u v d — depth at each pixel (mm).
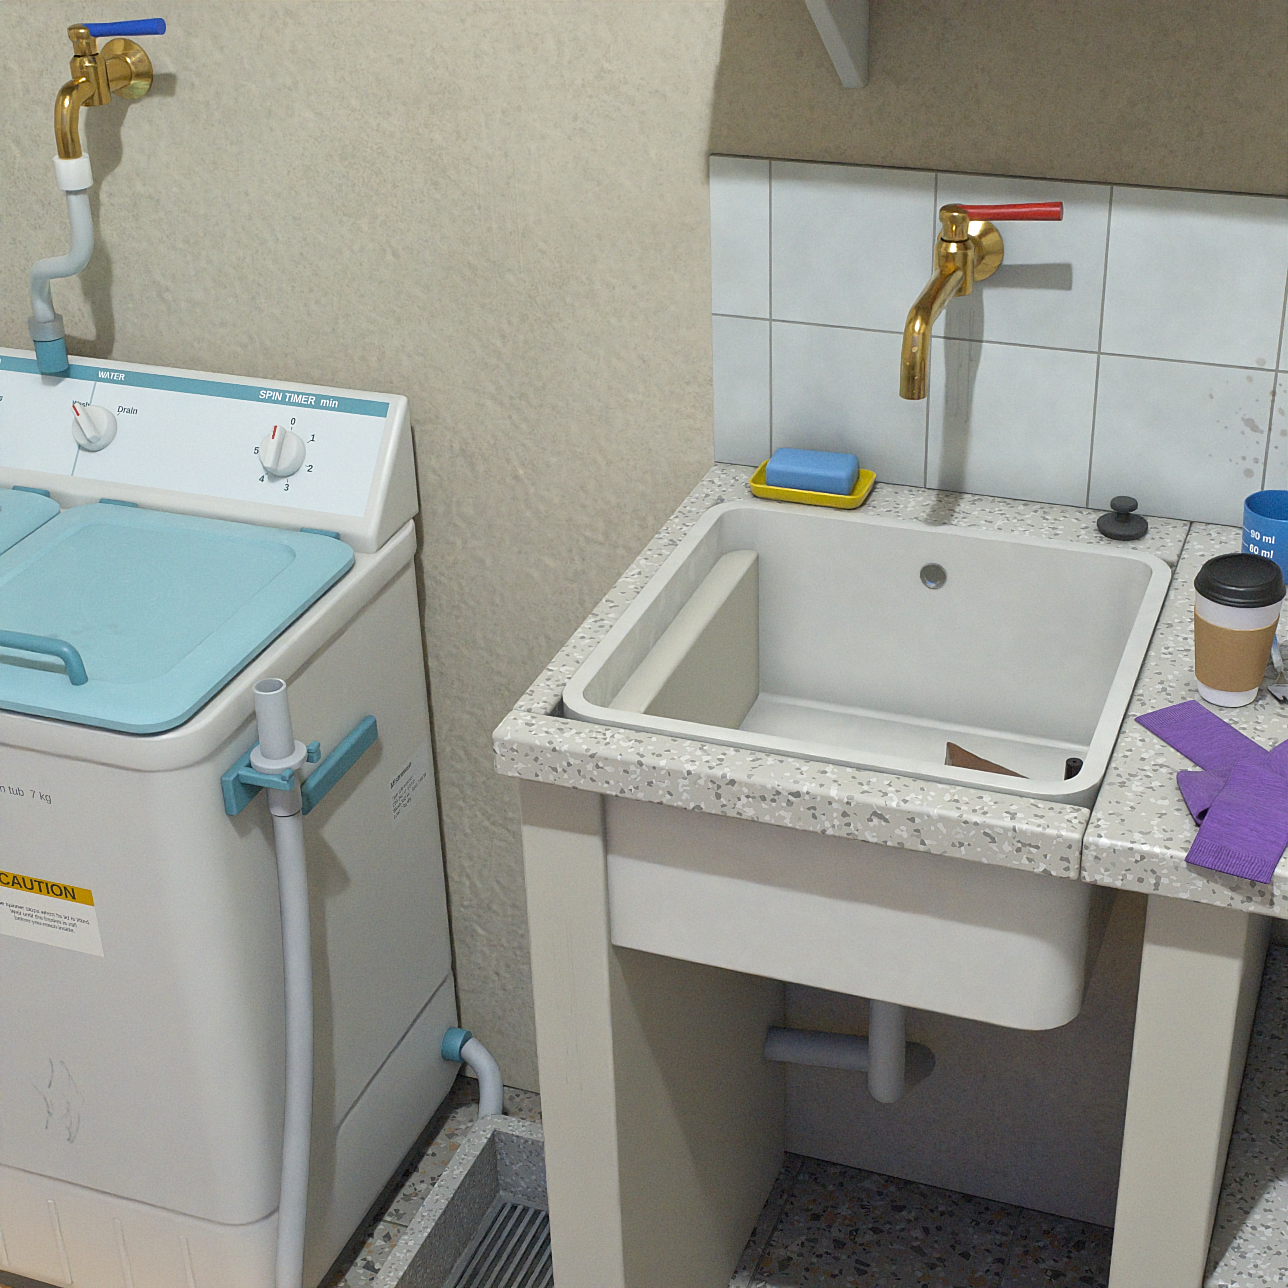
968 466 1936
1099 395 1859
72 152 1993
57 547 2061
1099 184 1772
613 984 1737
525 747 1600
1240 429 1827
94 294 2213
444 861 2410
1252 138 1718
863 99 1819
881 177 1838
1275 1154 1790
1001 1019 1609
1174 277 1786
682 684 1793
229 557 2029
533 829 1676
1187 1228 1626
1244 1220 1725
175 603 1949
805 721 1981
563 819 1660
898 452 1955
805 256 1897
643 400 2036
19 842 1901
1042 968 1576
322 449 2098
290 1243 2024
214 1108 1982
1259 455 1832
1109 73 1735
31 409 2211
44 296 2146
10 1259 2210
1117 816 1480
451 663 2272
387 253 2062
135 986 1936
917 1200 2354
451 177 1998
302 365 2160
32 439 2203
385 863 2187
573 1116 1811
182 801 1819
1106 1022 2183
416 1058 2337
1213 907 1484
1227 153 1731
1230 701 1597
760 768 1550
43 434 2200
